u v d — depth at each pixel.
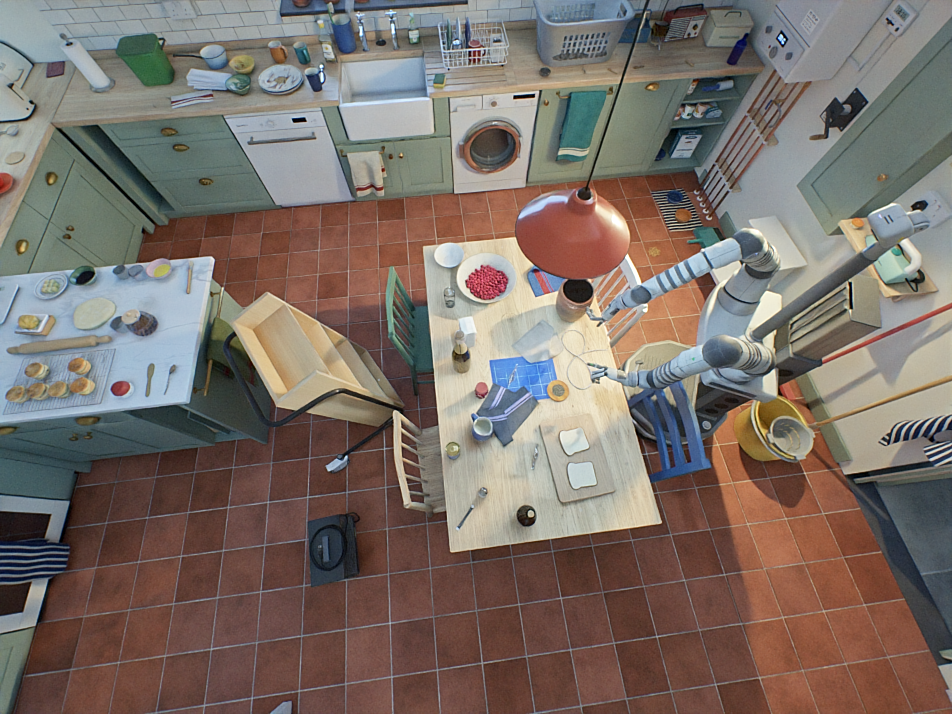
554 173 3.266
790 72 2.194
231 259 3.113
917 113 1.761
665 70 2.631
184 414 2.175
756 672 2.041
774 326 1.639
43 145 2.365
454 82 2.578
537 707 1.983
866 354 2.235
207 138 2.650
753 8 2.723
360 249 3.154
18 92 2.369
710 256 1.416
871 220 1.140
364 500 2.383
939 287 1.871
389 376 2.710
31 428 1.815
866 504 2.375
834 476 2.441
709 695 2.003
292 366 1.684
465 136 2.889
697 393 2.355
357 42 2.759
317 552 2.000
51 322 1.826
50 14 2.445
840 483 2.424
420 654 2.072
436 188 3.257
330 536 2.030
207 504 2.373
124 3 2.441
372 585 2.200
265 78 2.551
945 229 1.825
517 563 2.245
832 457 2.488
